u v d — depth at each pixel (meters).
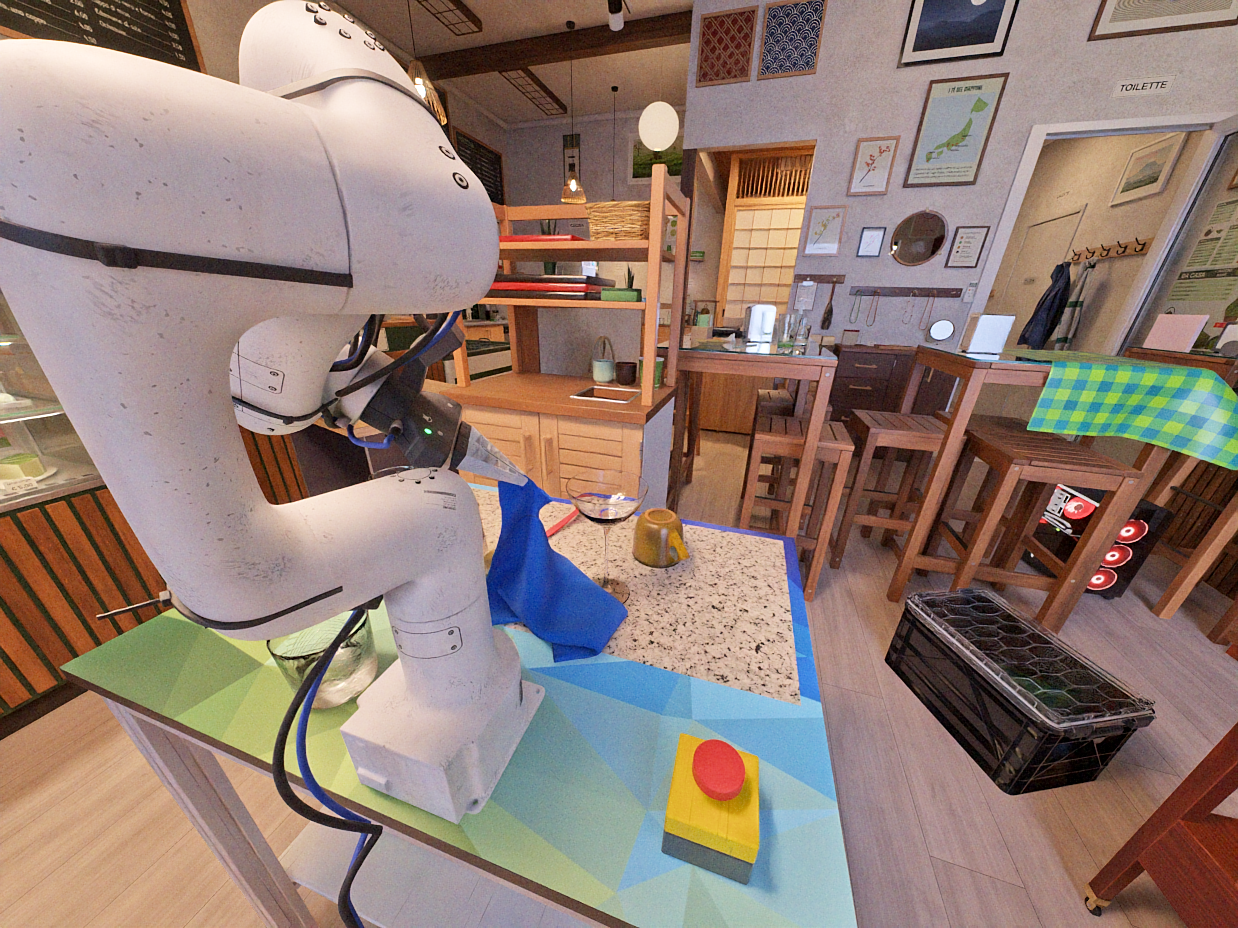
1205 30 2.370
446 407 0.457
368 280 0.177
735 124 3.212
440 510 0.292
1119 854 0.825
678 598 0.603
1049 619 1.577
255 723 0.411
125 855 0.919
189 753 0.562
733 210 4.255
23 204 0.111
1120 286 3.142
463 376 1.200
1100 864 0.955
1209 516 2.020
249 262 0.144
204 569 0.185
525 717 0.420
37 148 0.108
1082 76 2.579
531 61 4.193
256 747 0.389
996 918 0.865
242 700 0.433
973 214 2.981
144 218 0.122
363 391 0.368
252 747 0.389
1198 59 2.416
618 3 2.432
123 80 0.117
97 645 1.275
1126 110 2.575
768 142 3.191
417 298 0.201
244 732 0.402
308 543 0.235
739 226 4.314
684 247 1.156
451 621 0.321
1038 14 2.540
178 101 0.124
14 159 0.108
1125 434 1.347
